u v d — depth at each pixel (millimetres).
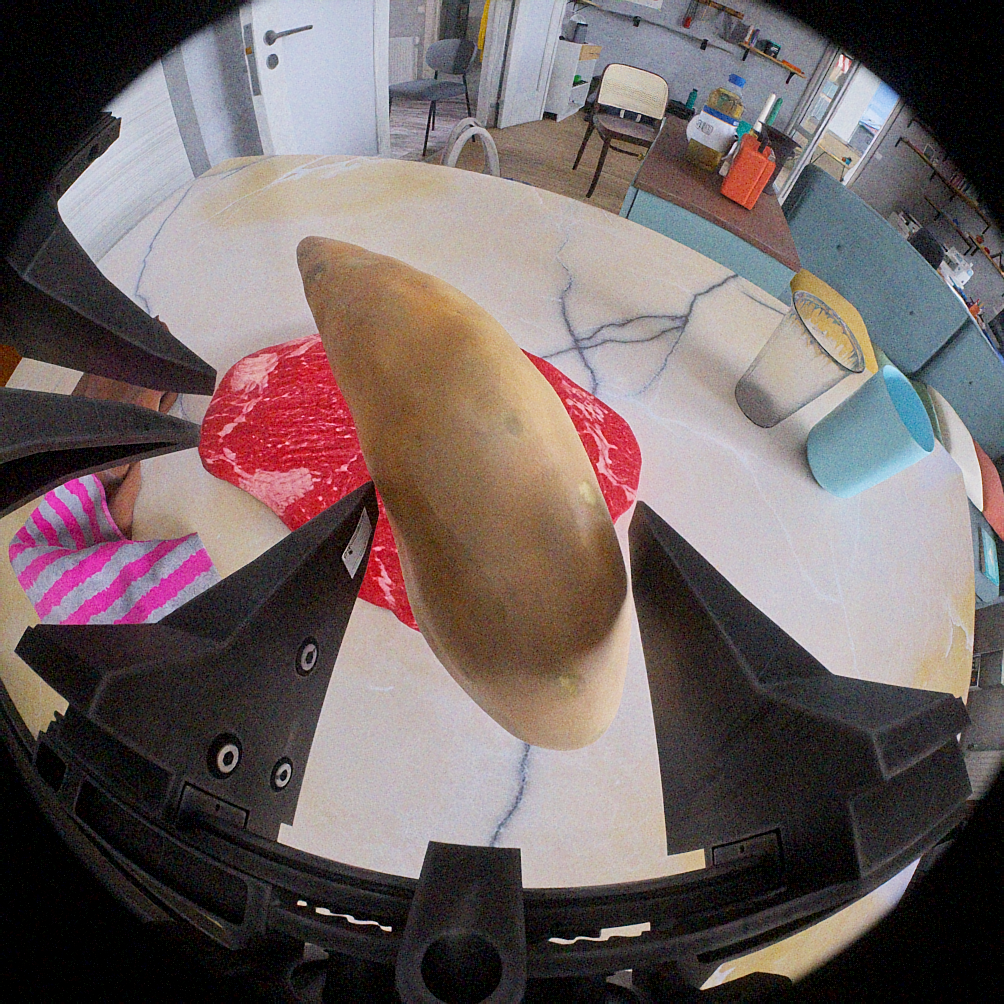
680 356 285
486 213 327
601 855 160
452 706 185
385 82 975
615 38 1884
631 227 349
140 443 60
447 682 189
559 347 270
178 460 209
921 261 688
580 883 152
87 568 149
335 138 929
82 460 53
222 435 201
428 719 181
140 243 291
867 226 737
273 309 259
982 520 874
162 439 59
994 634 969
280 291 267
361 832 153
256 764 51
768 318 329
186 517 198
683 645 68
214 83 458
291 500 194
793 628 219
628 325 288
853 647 218
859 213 721
